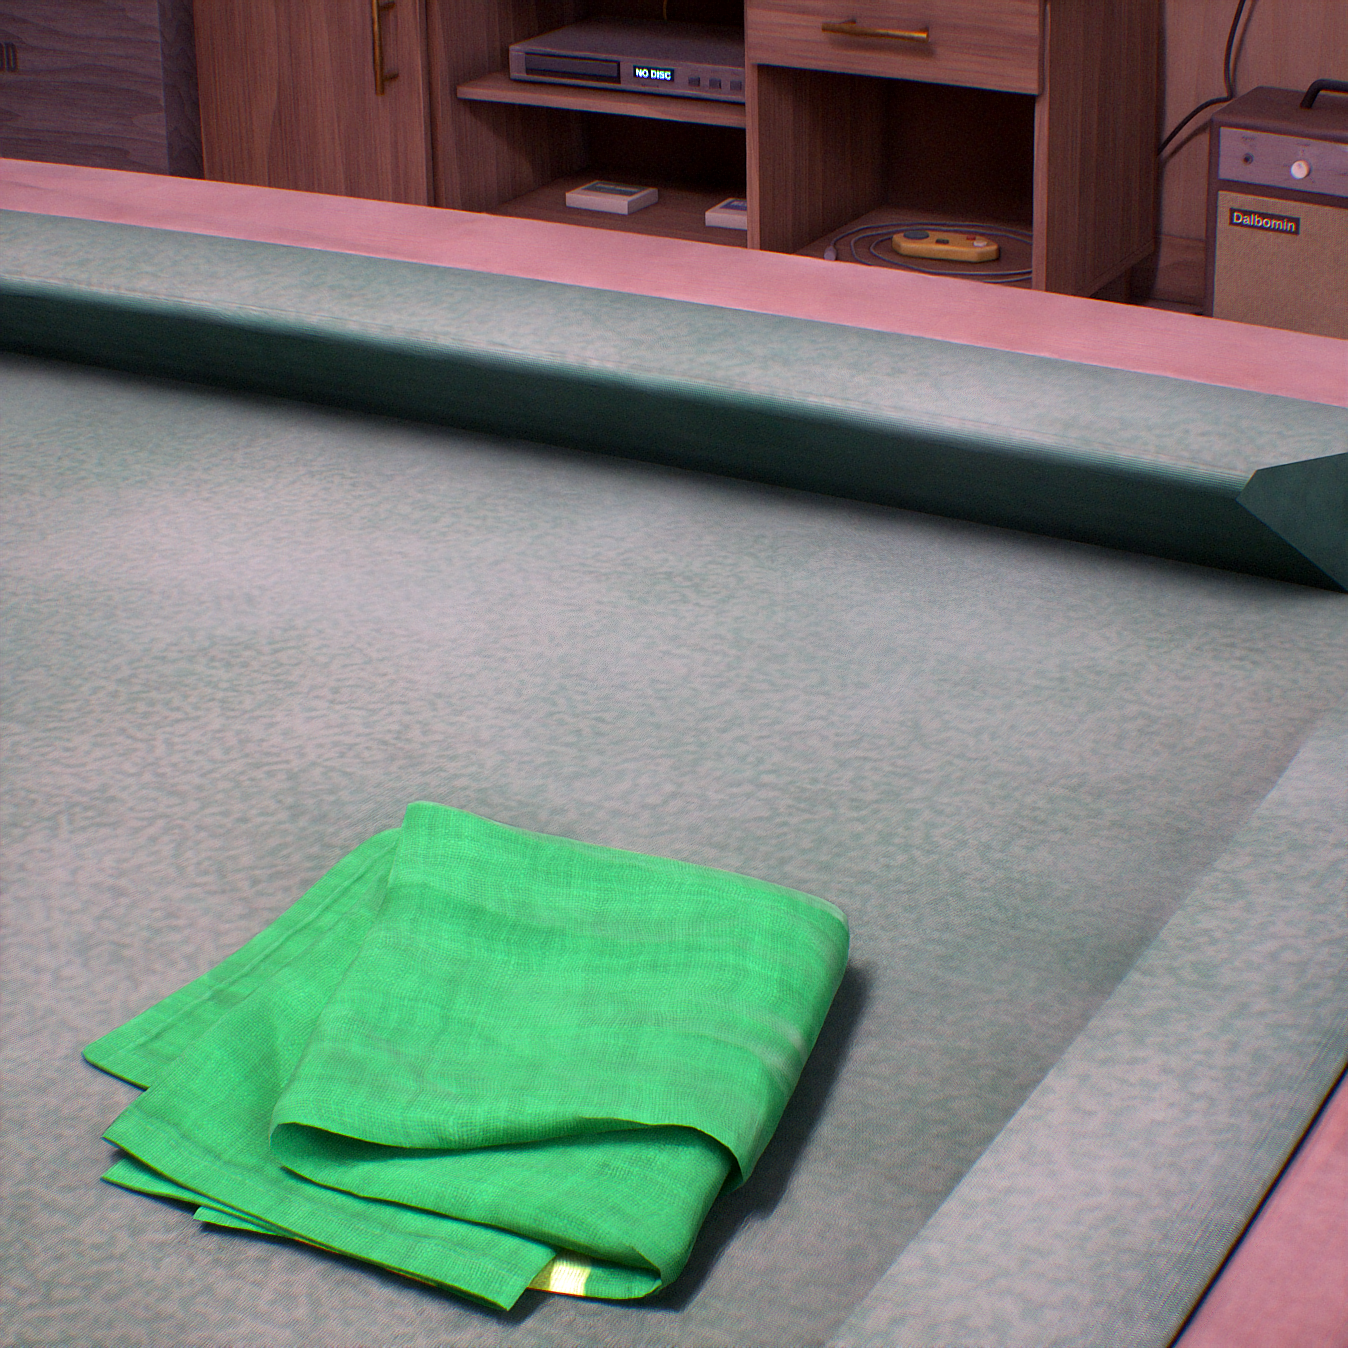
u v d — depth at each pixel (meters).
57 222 0.953
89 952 0.582
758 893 0.552
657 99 3.511
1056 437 0.745
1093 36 3.267
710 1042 0.507
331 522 0.805
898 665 0.707
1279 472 0.721
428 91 3.600
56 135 3.984
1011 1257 0.412
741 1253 0.483
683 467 0.837
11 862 0.619
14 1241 0.487
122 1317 0.467
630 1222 0.471
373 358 0.850
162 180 0.999
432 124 3.624
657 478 0.831
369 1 3.574
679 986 0.522
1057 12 3.153
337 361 0.863
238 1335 0.463
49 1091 0.533
